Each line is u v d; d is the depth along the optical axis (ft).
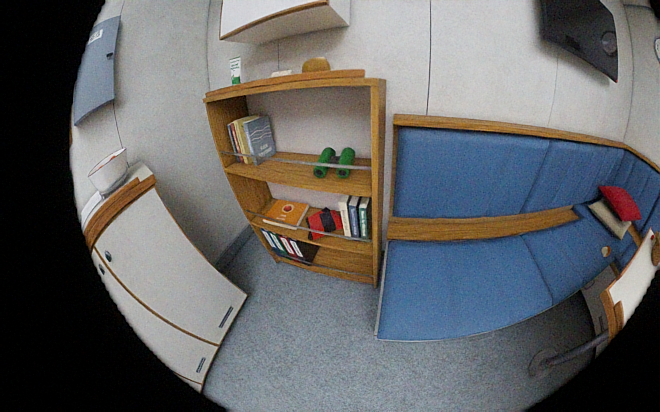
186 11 1.061
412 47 1.623
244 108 2.060
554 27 0.958
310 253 2.610
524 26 1.253
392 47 1.651
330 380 0.709
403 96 1.849
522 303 0.858
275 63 1.857
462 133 1.710
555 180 1.658
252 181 2.290
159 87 1.079
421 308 1.136
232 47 1.799
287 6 0.994
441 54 1.606
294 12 1.067
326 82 1.134
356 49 1.704
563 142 1.477
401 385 0.669
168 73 1.188
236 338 0.880
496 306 0.956
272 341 1.129
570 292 0.621
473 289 1.233
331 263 2.663
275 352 0.952
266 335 1.195
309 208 2.643
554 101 1.509
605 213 1.111
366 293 2.323
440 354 1.117
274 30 1.378
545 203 1.830
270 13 1.022
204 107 2.081
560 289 0.740
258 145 1.881
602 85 1.107
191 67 1.617
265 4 0.985
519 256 1.453
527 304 0.817
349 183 1.628
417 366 0.977
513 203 1.904
